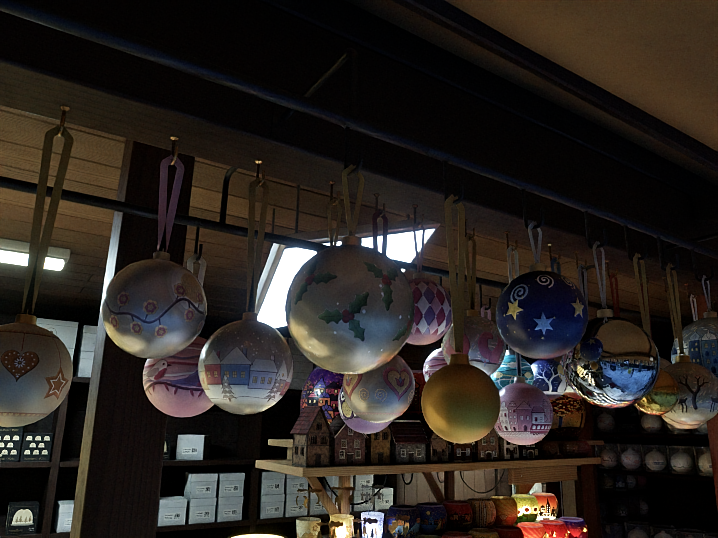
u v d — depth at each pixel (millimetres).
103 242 1583
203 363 495
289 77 576
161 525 2335
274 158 582
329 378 1650
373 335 342
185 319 463
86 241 1576
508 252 768
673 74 648
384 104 643
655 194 961
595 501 2274
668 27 540
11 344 394
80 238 1551
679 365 598
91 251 1671
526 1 553
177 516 2376
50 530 2157
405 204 698
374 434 1514
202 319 485
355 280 342
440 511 1758
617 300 893
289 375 512
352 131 607
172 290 457
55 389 409
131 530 742
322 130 585
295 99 400
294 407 3045
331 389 1626
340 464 1434
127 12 491
